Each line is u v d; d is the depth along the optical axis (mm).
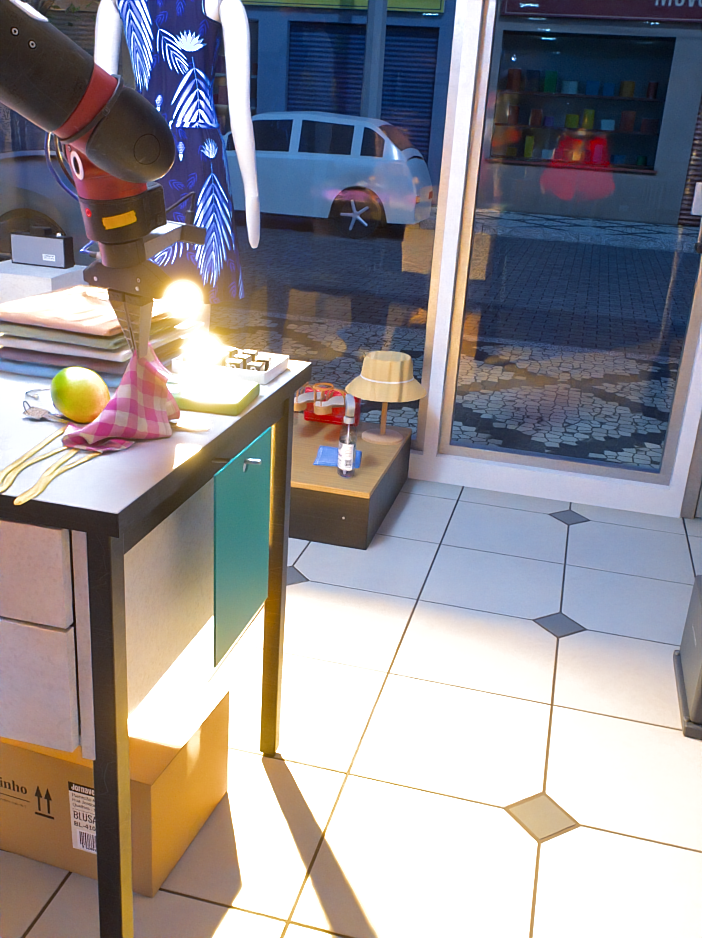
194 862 1691
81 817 1596
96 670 1142
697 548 3133
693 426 3254
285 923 1577
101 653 1131
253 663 2310
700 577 2329
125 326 1240
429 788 1918
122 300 1206
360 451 3175
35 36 872
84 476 1125
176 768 1608
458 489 3503
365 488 2909
